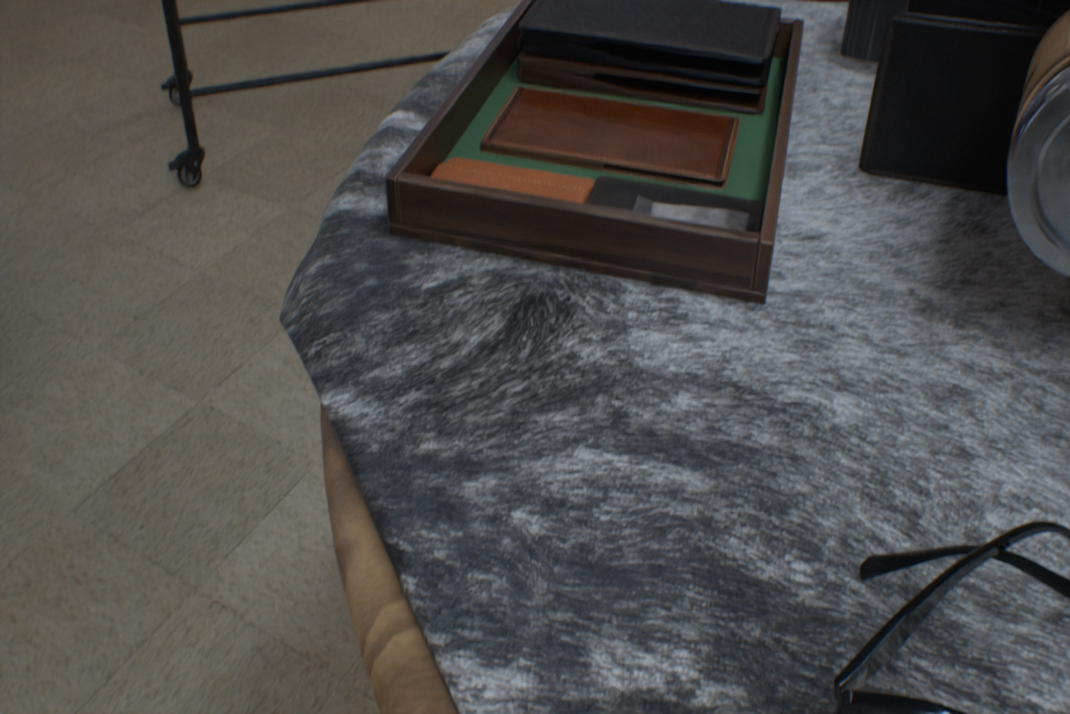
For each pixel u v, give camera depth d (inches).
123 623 58.28
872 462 16.72
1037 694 13.32
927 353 19.02
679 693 13.31
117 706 54.09
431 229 21.81
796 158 25.16
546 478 16.39
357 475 16.48
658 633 14.05
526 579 14.78
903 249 21.87
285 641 57.37
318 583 60.61
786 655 13.78
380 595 15.02
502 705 13.16
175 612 58.90
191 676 55.55
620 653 13.79
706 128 25.20
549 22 27.25
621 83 27.39
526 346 19.13
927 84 22.93
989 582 14.77
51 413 72.46
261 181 99.38
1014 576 14.86
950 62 22.54
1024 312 20.07
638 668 13.60
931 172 23.92
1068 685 13.43
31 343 78.86
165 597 59.74
